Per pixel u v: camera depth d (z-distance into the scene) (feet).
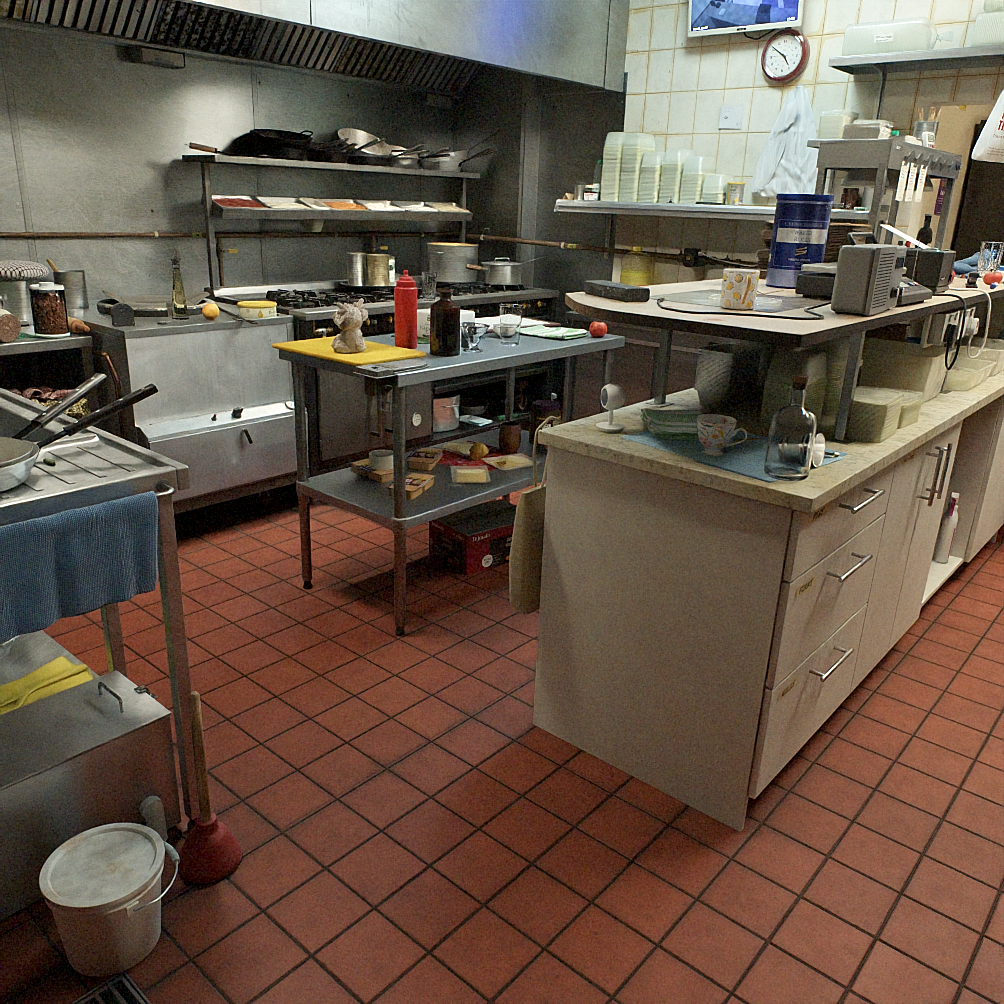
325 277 15.805
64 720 5.974
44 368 12.185
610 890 5.991
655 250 15.322
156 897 5.303
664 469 6.206
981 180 16.783
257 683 8.361
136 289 13.177
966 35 11.509
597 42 14.177
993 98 11.476
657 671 6.761
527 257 17.099
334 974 5.271
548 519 7.151
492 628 9.592
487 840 6.416
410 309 9.416
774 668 6.072
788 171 13.323
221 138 13.621
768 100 13.414
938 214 16.302
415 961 5.380
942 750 7.700
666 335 7.732
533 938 5.580
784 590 5.879
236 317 11.683
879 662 9.172
